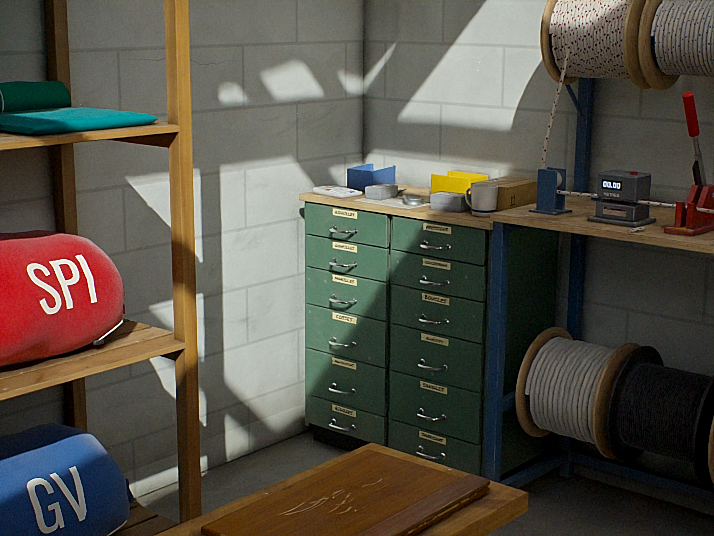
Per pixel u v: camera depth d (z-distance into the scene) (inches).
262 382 160.49
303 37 156.23
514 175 152.97
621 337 146.64
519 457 151.00
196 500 123.94
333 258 154.99
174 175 115.89
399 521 67.66
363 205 149.75
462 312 142.64
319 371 160.47
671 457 131.20
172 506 144.03
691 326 140.16
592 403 133.54
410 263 146.70
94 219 134.77
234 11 146.19
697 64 122.23
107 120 109.59
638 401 130.66
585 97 142.37
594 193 142.17
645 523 140.30
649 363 134.78
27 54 124.79
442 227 142.43
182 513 124.28
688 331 140.53
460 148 157.88
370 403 155.23
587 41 128.22
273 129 154.60
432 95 159.44
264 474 153.92
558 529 138.54
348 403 157.88
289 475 153.65
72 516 114.70
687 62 122.76
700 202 122.61
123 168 136.81
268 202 155.99
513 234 141.74
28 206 127.78
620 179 125.28
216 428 155.08
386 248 149.38
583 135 143.42
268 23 150.95
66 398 134.95
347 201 151.48
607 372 132.67
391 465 76.79
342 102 164.14
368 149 168.50
